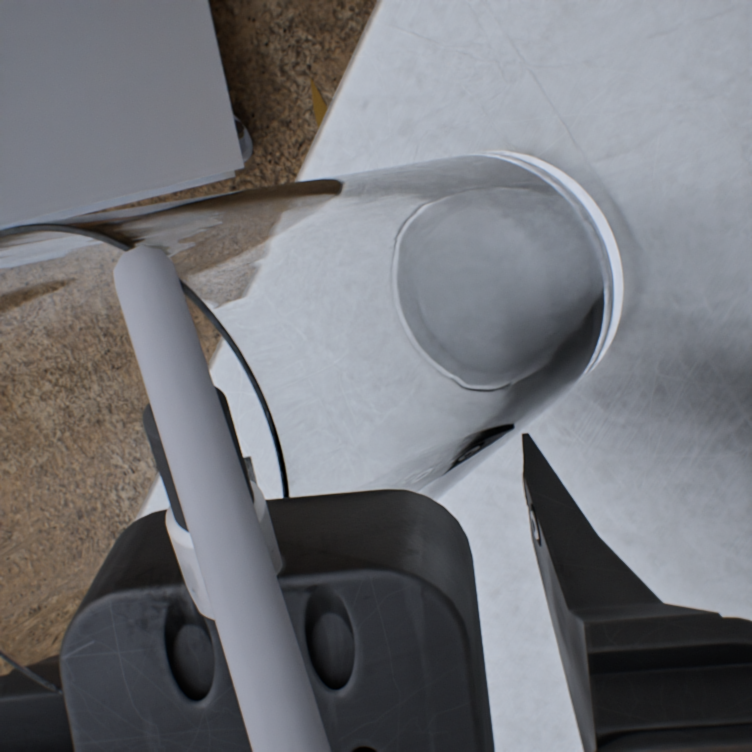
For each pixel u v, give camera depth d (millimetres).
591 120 368
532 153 377
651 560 388
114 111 1189
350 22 1351
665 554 386
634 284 373
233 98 1424
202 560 136
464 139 385
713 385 370
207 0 1299
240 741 189
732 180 356
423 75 386
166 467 169
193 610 185
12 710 272
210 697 187
